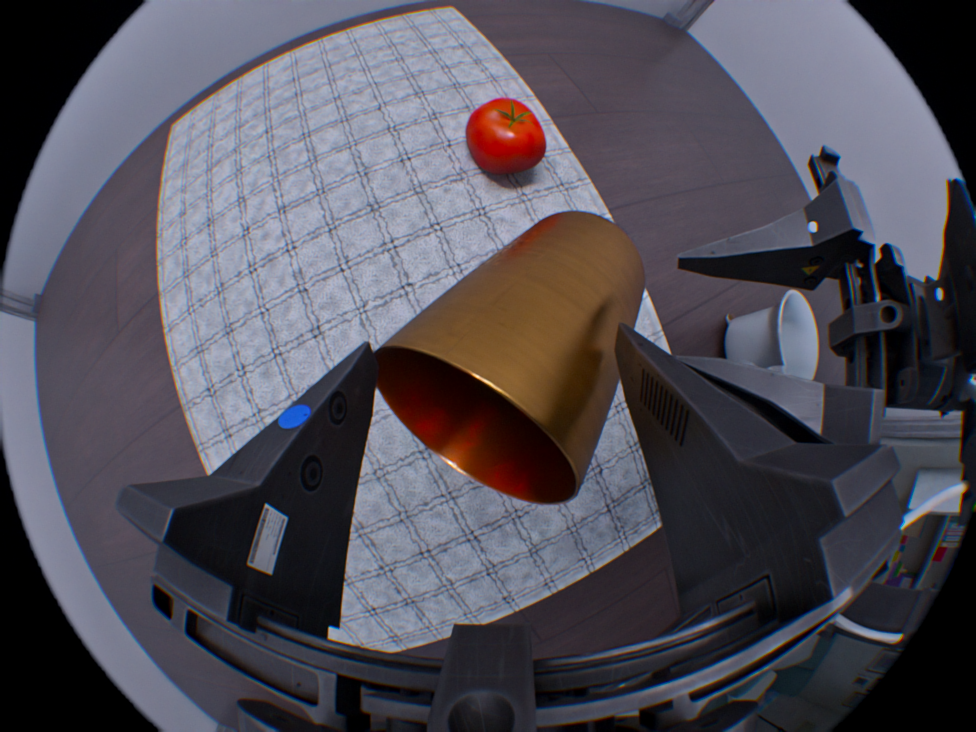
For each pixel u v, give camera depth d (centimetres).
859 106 12.7
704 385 6.5
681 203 29.0
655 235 27.9
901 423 24.8
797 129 30.8
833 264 8.1
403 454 22.7
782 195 34.1
